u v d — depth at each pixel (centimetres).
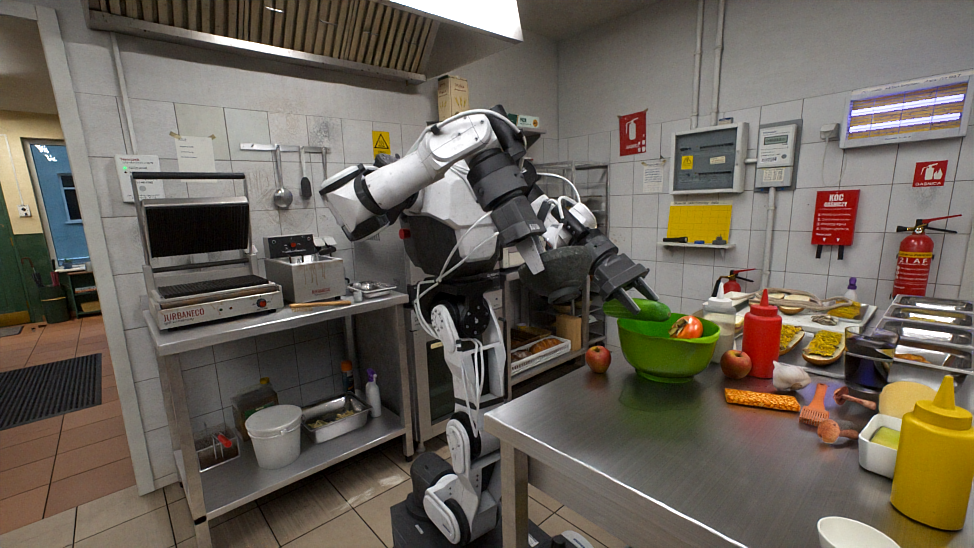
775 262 259.3
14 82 406.2
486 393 127.3
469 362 117.5
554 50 350.3
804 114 238.4
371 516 178.9
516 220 68.9
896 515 54.6
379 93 253.7
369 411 223.6
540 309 376.9
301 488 198.7
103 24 166.8
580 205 98.6
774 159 246.4
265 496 194.2
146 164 182.8
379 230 80.1
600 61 325.8
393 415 223.8
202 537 156.3
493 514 134.8
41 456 236.4
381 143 257.8
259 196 217.1
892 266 221.2
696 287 297.1
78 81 169.6
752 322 94.4
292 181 226.8
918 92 205.2
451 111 265.2
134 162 180.1
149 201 160.5
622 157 324.0
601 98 329.9
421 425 214.3
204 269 204.9
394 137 263.4
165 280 177.7
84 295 567.6
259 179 216.1
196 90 194.7
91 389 321.8
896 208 217.0
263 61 211.2
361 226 78.2
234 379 219.5
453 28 235.4
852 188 228.1
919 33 203.4
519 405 87.6
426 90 274.7
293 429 182.1
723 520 54.5
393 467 212.0
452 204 106.7
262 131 214.4
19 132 514.9
